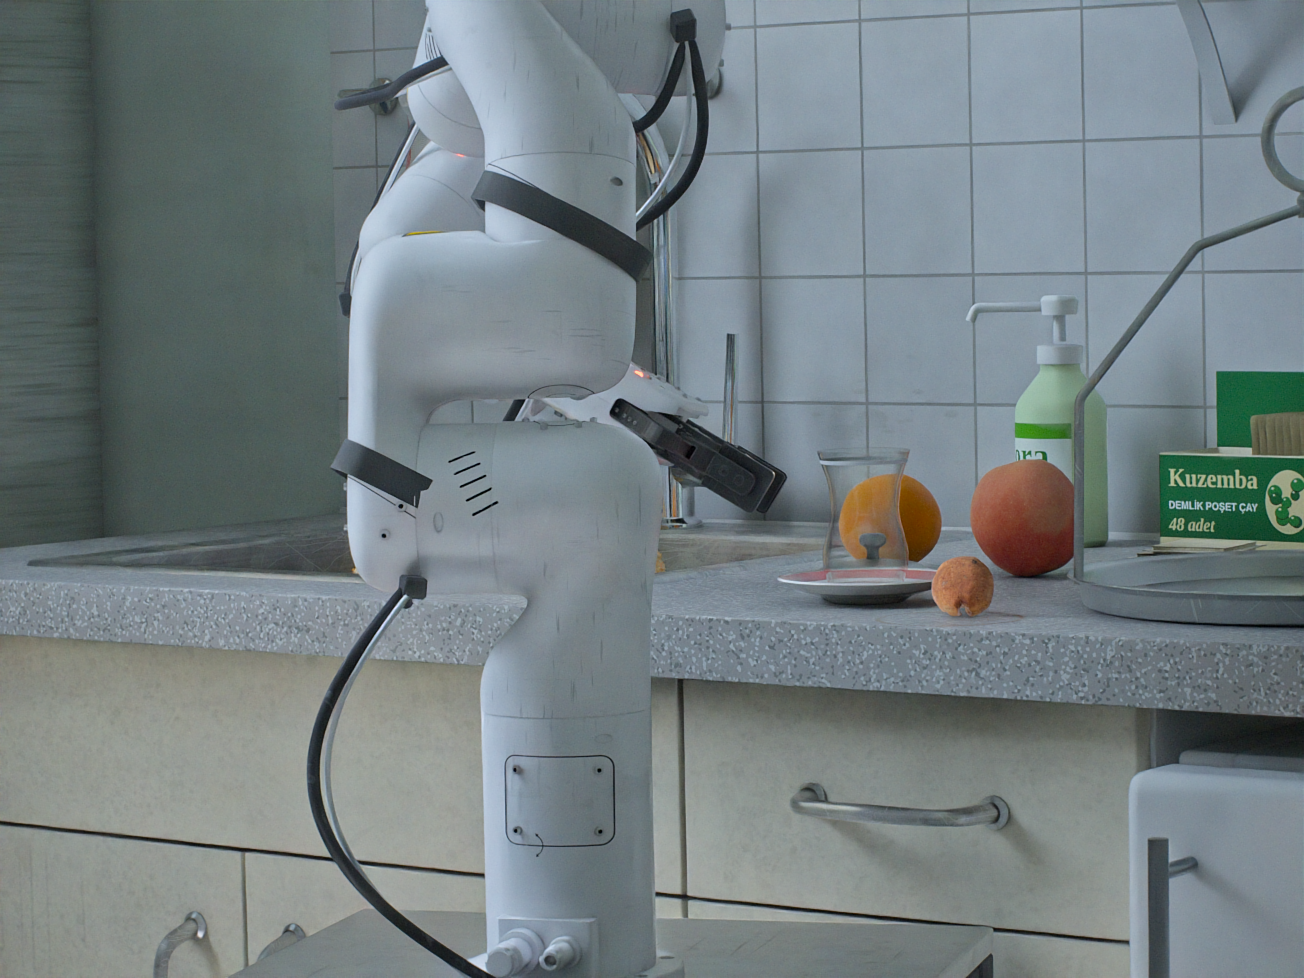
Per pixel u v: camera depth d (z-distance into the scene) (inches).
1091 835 89.36
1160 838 83.85
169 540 121.48
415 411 83.97
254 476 135.31
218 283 135.78
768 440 121.65
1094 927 89.45
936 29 116.99
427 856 101.50
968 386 117.10
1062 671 87.74
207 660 105.82
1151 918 83.85
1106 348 114.15
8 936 111.27
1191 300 112.34
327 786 79.86
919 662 90.04
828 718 93.58
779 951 87.99
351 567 122.62
